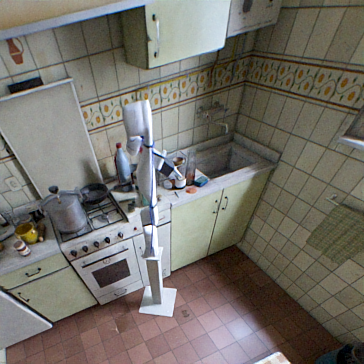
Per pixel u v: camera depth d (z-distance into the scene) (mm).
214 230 1748
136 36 890
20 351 1851
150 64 907
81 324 1924
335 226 1192
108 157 1388
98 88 1095
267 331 1672
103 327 1878
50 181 1332
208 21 875
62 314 1808
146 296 1987
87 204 1373
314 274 1507
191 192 1328
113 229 1276
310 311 1684
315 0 922
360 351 1331
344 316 1435
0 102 980
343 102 981
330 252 1278
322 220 1296
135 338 1781
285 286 1815
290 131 1244
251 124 1454
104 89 1108
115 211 1364
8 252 1240
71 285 1548
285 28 1059
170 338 1742
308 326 1653
